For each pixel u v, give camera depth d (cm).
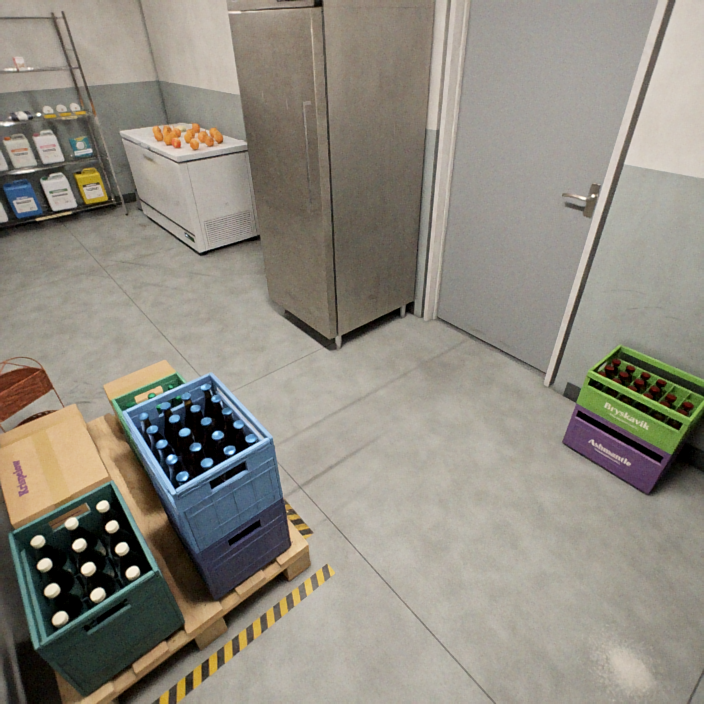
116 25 452.2
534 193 224.8
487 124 229.7
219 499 126.1
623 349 206.9
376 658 146.4
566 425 229.1
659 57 159.8
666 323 192.3
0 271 385.2
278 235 269.0
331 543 179.0
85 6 431.1
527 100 209.8
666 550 174.6
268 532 149.2
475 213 256.3
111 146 495.1
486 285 270.3
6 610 160.3
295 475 206.3
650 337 199.7
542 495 195.6
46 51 427.2
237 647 149.6
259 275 371.6
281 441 223.2
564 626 153.3
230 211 400.0
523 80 207.7
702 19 147.6
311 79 193.0
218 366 273.2
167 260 398.1
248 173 395.3
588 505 191.2
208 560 135.2
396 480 203.2
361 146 222.6
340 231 238.1
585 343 225.0
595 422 213.2
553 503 192.3
